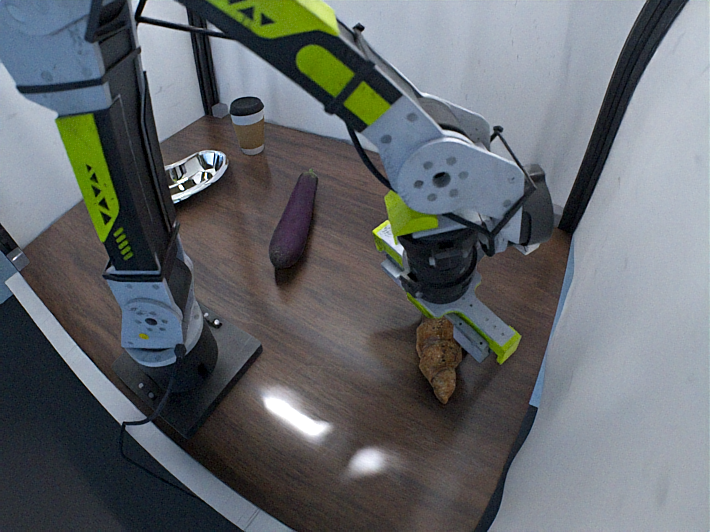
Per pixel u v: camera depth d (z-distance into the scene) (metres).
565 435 0.245
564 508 0.187
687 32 0.298
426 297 0.351
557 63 0.455
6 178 0.516
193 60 0.777
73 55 0.153
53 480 1.050
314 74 0.177
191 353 0.370
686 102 0.223
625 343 0.220
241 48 0.736
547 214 0.265
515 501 0.289
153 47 0.665
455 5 0.481
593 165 0.498
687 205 0.190
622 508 0.134
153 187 0.270
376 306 0.497
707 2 0.288
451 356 0.405
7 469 1.069
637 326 0.211
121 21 0.186
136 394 0.407
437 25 0.516
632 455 0.149
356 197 0.646
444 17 0.503
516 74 0.504
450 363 0.404
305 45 0.167
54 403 1.248
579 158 0.535
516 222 0.259
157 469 1.124
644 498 0.125
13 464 1.080
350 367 0.440
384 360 0.445
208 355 0.402
